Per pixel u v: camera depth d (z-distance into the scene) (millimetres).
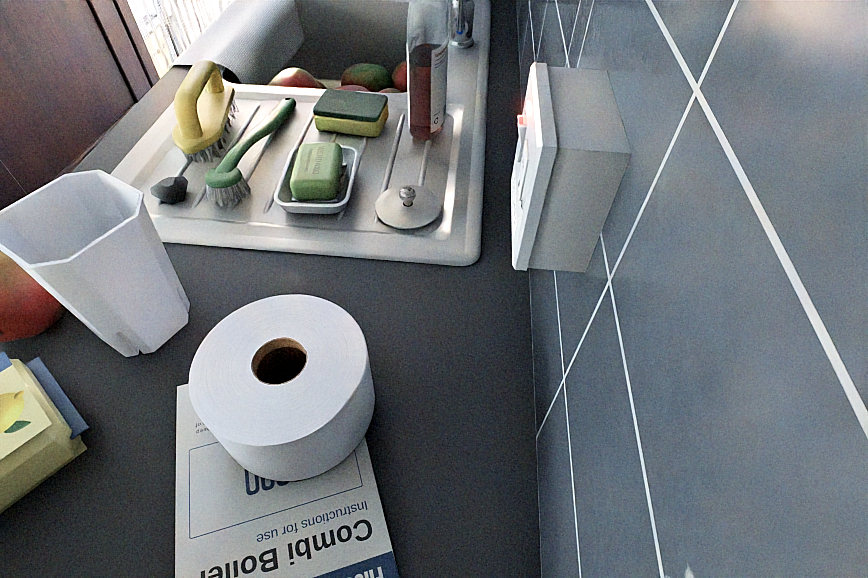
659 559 166
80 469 386
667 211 185
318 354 366
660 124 198
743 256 132
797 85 115
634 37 240
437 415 424
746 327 128
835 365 97
